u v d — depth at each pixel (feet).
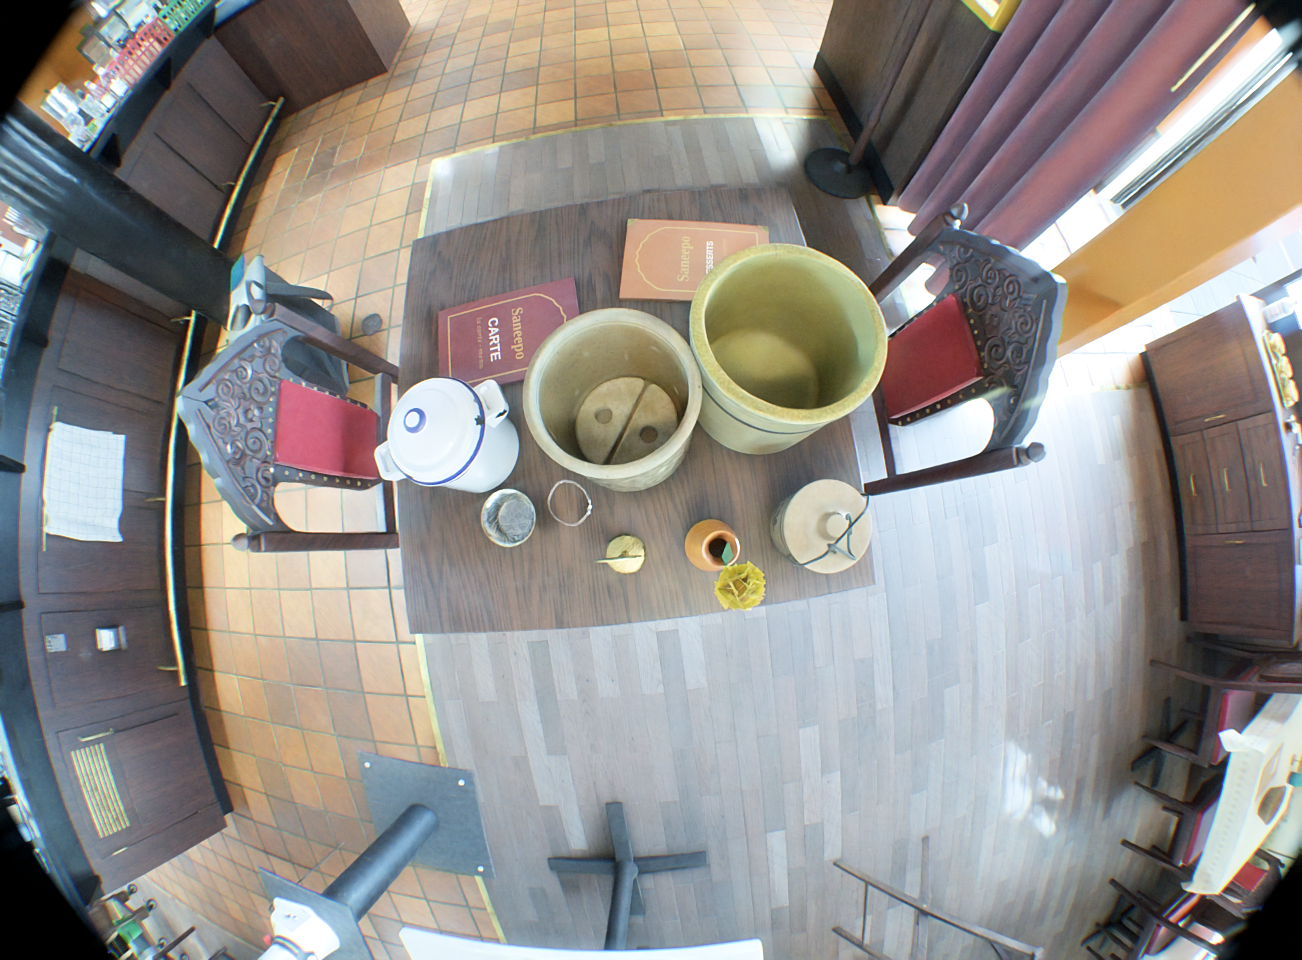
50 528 2.021
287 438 1.875
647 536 2.063
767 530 2.062
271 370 1.823
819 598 4.359
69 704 1.741
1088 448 4.594
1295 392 2.229
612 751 4.099
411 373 2.213
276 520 1.759
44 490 2.002
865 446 4.621
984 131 3.001
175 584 4.113
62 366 2.297
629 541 2.028
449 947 1.595
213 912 3.087
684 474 2.109
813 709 4.155
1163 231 1.562
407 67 6.019
